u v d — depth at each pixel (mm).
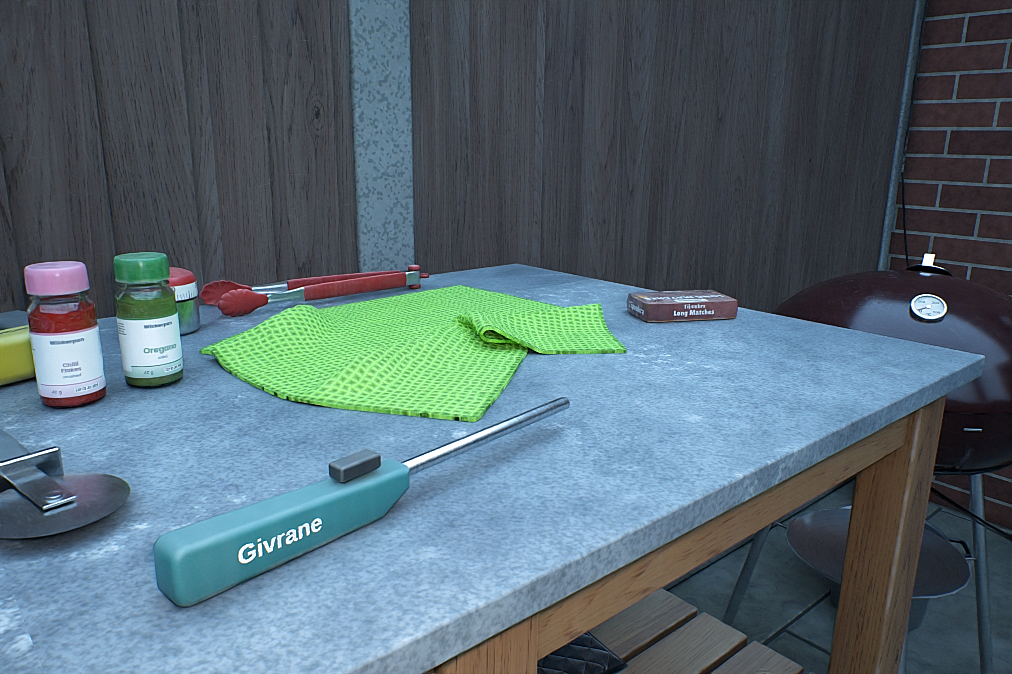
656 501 415
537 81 1275
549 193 1355
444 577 342
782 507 558
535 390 594
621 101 1429
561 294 956
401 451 477
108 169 888
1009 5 1987
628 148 1465
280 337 685
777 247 1903
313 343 698
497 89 1222
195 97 934
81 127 855
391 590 332
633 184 1493
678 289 1667
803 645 1688
